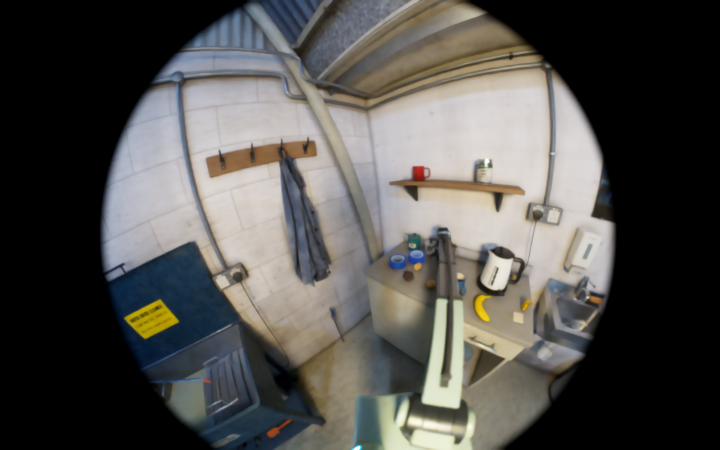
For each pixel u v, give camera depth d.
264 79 0.505
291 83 0.608
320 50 0.481
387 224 1.388
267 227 0.767
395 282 0.842
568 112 0.202
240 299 0.705
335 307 1.260
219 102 0.412
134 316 0.237
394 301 0.897
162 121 0.262
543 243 0.495
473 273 0.759
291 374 0.938
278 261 0.848
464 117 0.599
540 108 0.294
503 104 0.417
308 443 0.486
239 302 0.702
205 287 0.517
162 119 0.258
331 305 1.222
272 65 0.494
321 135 0.849
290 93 0.603
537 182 0.448
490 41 0.243
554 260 0.454
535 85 0.256
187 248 0.439
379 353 1.180
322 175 0.931
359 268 1.364
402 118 0.872
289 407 0.638
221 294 0.623
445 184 0.698
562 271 0.420
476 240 0.829
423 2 0.158
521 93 0.325
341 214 1.105
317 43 0.447
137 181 0.253
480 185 0.567
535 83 0.251
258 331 0.801
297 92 0.653
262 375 0.485
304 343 1.093
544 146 0.358
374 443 0.203
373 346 1.259
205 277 0.514
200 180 0.472
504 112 0.434
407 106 0.803
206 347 0.505
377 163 1.203
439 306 0.418
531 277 0.581
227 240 0.623
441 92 0.610
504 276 0.531
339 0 0.225
